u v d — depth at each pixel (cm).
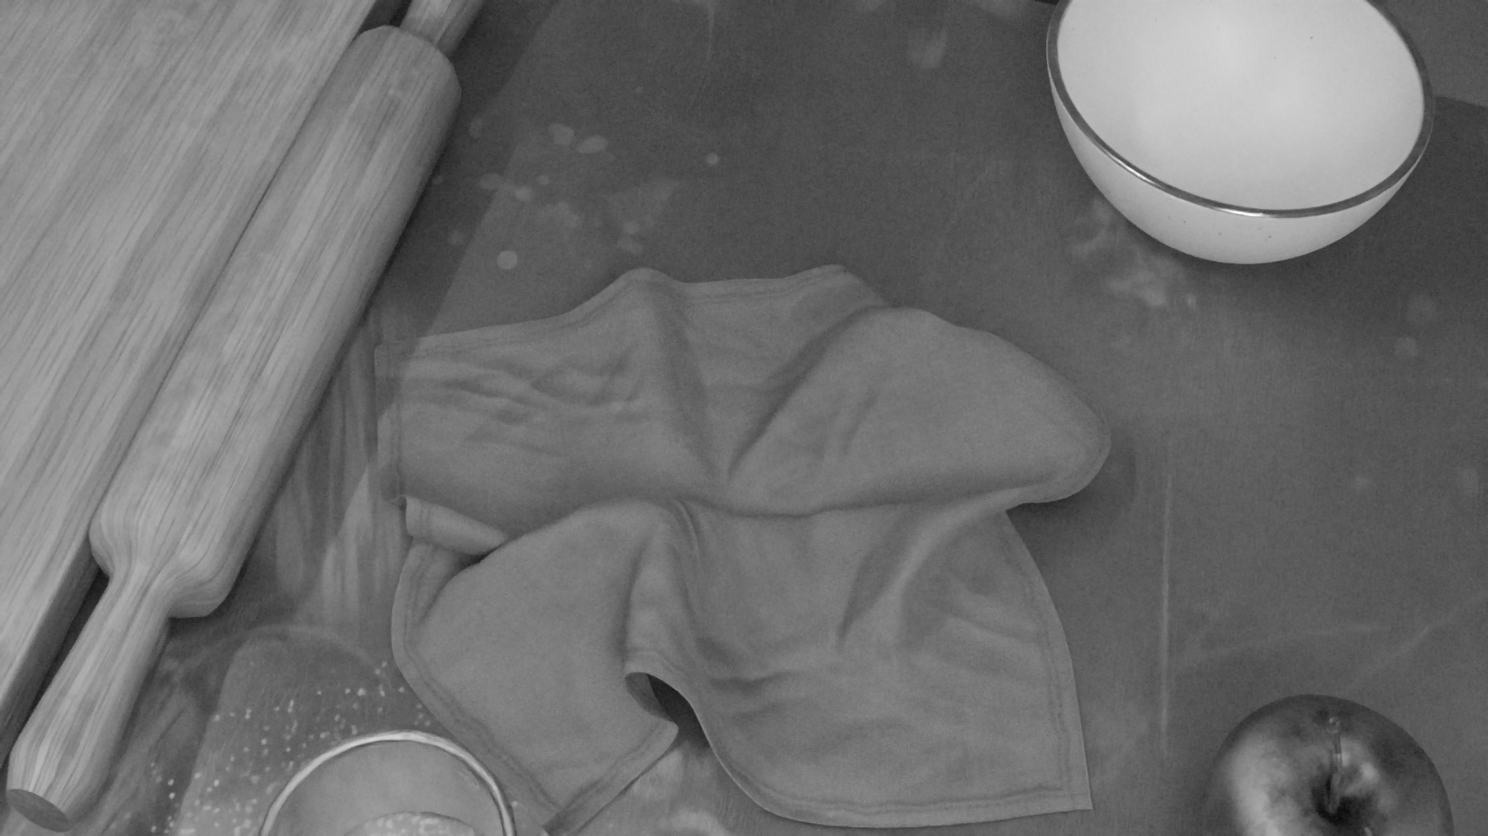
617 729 56.2
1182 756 55.8
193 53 68.9
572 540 55.8
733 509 60.1
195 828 54.9
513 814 51.0
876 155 68.1
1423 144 60.6
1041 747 55.8
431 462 61.1
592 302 63.8
